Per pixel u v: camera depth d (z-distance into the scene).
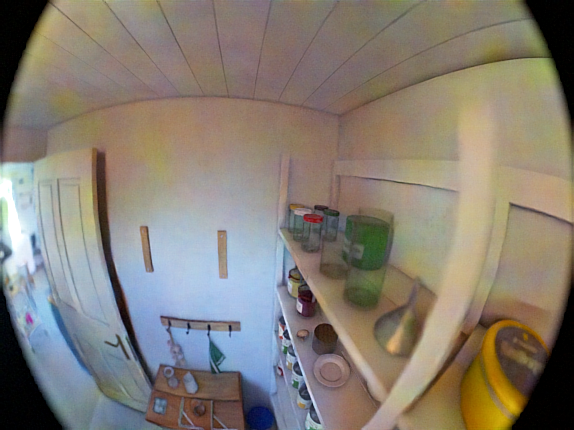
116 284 0.682
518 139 0.116
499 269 0.165
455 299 0.096
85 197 0.467
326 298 0.362
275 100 0.764
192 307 0.830
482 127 0.074
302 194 0.895
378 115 0.592
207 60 0.422
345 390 0.361
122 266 0.688
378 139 0.602
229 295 0.875
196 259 0.804
